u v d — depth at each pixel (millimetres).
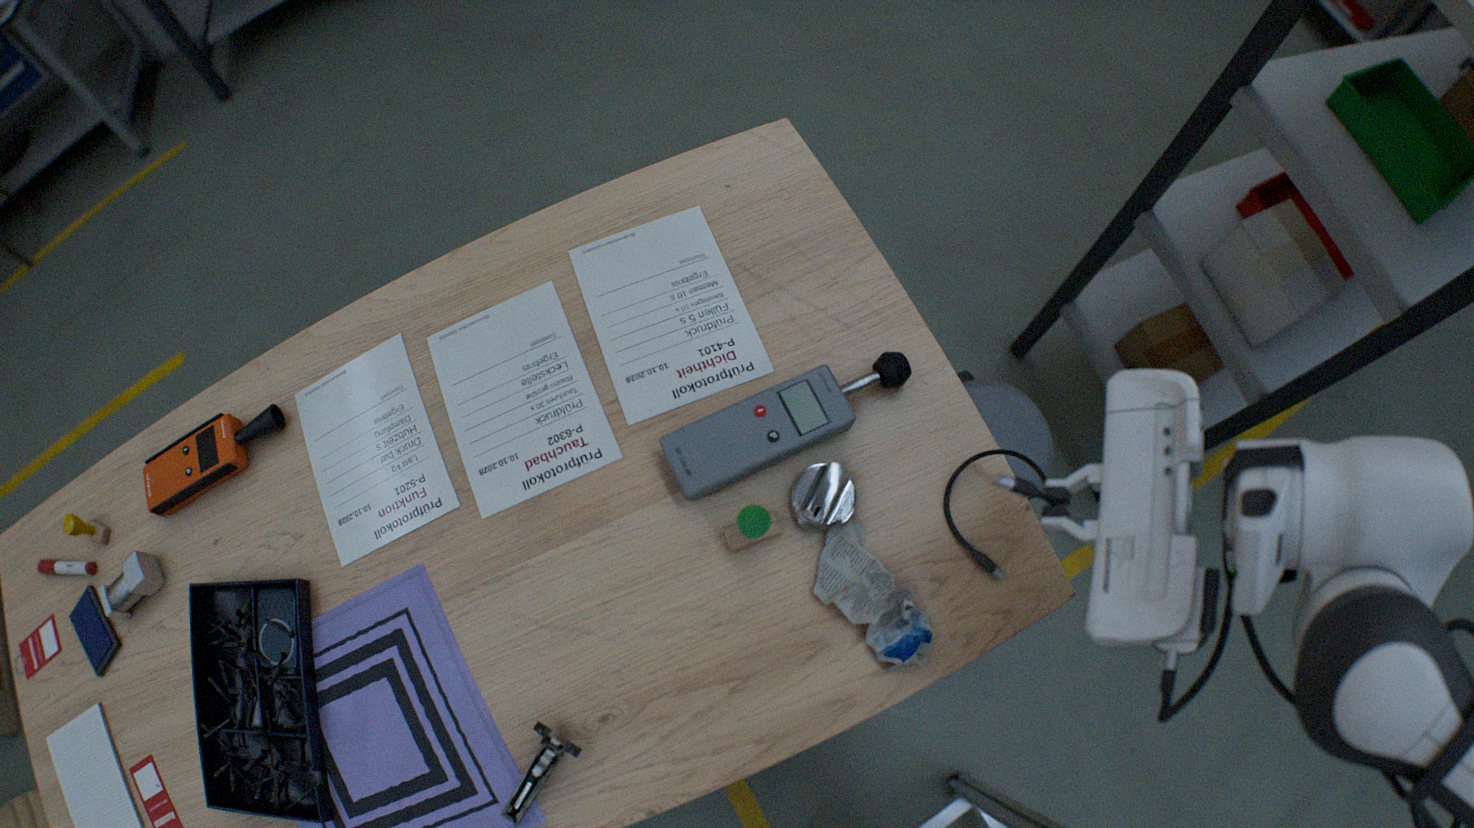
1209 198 1050
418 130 1892
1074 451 1587
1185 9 2182
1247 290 916
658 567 619
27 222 1887
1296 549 334
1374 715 231
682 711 579
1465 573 1451
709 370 674
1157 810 1309
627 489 640
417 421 658
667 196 738
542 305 696
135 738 538
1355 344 697
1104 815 1314
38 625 568
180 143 1947
